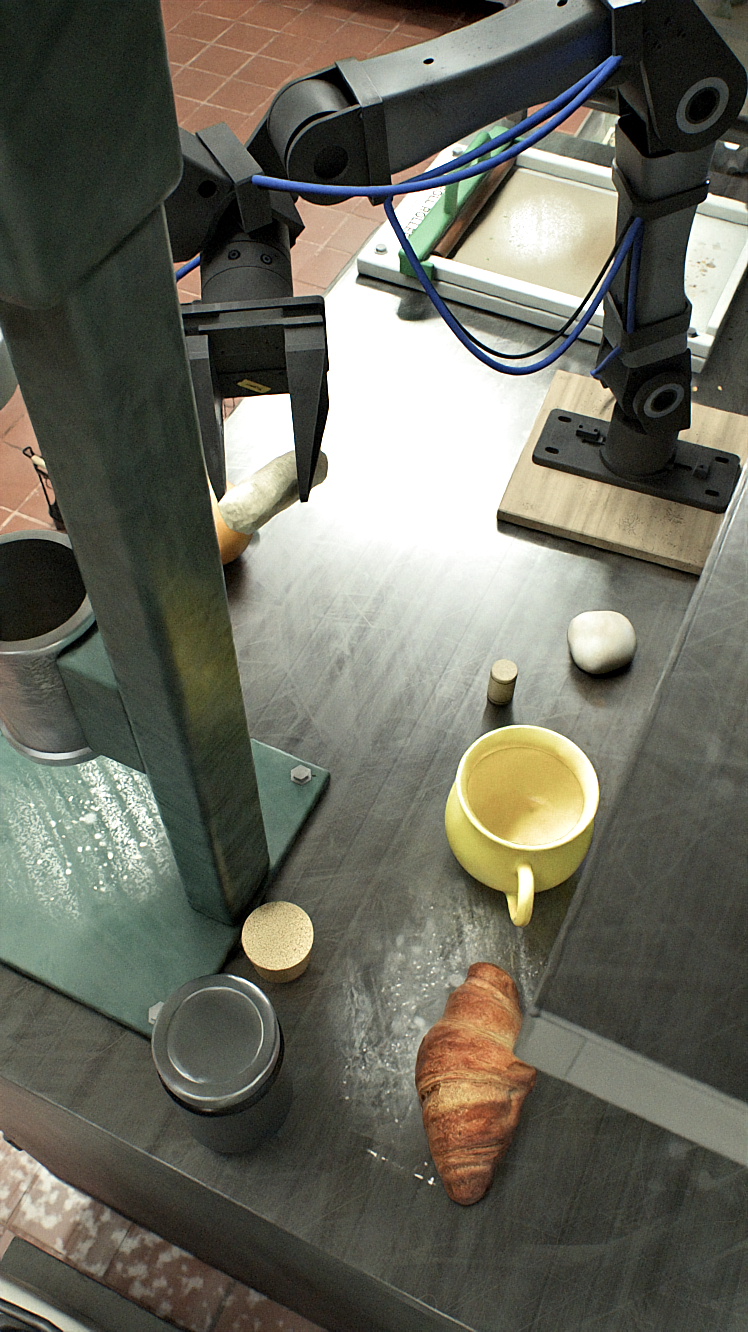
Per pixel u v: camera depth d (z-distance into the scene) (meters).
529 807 0.854
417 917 0.814
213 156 0.699
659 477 1.037
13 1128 1.055
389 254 1.245
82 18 0.307
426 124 0.688
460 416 1.125
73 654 0.581
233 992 0.640
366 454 1.092
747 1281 0.679
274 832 0.838
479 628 0.969
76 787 0.859
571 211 1.293
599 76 0.665
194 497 0.481
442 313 0.749
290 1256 0.801
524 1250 0.688
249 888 0.786
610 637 0.917
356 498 1.058
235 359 0.717
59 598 0.658
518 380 1.157
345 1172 0.714
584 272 1.226
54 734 0.642
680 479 1.039
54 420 0.408
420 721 0.913
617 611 0.980
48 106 0.307
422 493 1.062
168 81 0.355
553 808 0.848
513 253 1.246
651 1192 0.708
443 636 0.964
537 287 1.183
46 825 0.840
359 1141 0.725
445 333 1.200
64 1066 0.751
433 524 1.039
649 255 0.832
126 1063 0.753
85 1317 1.199
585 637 0.924
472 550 1.021
